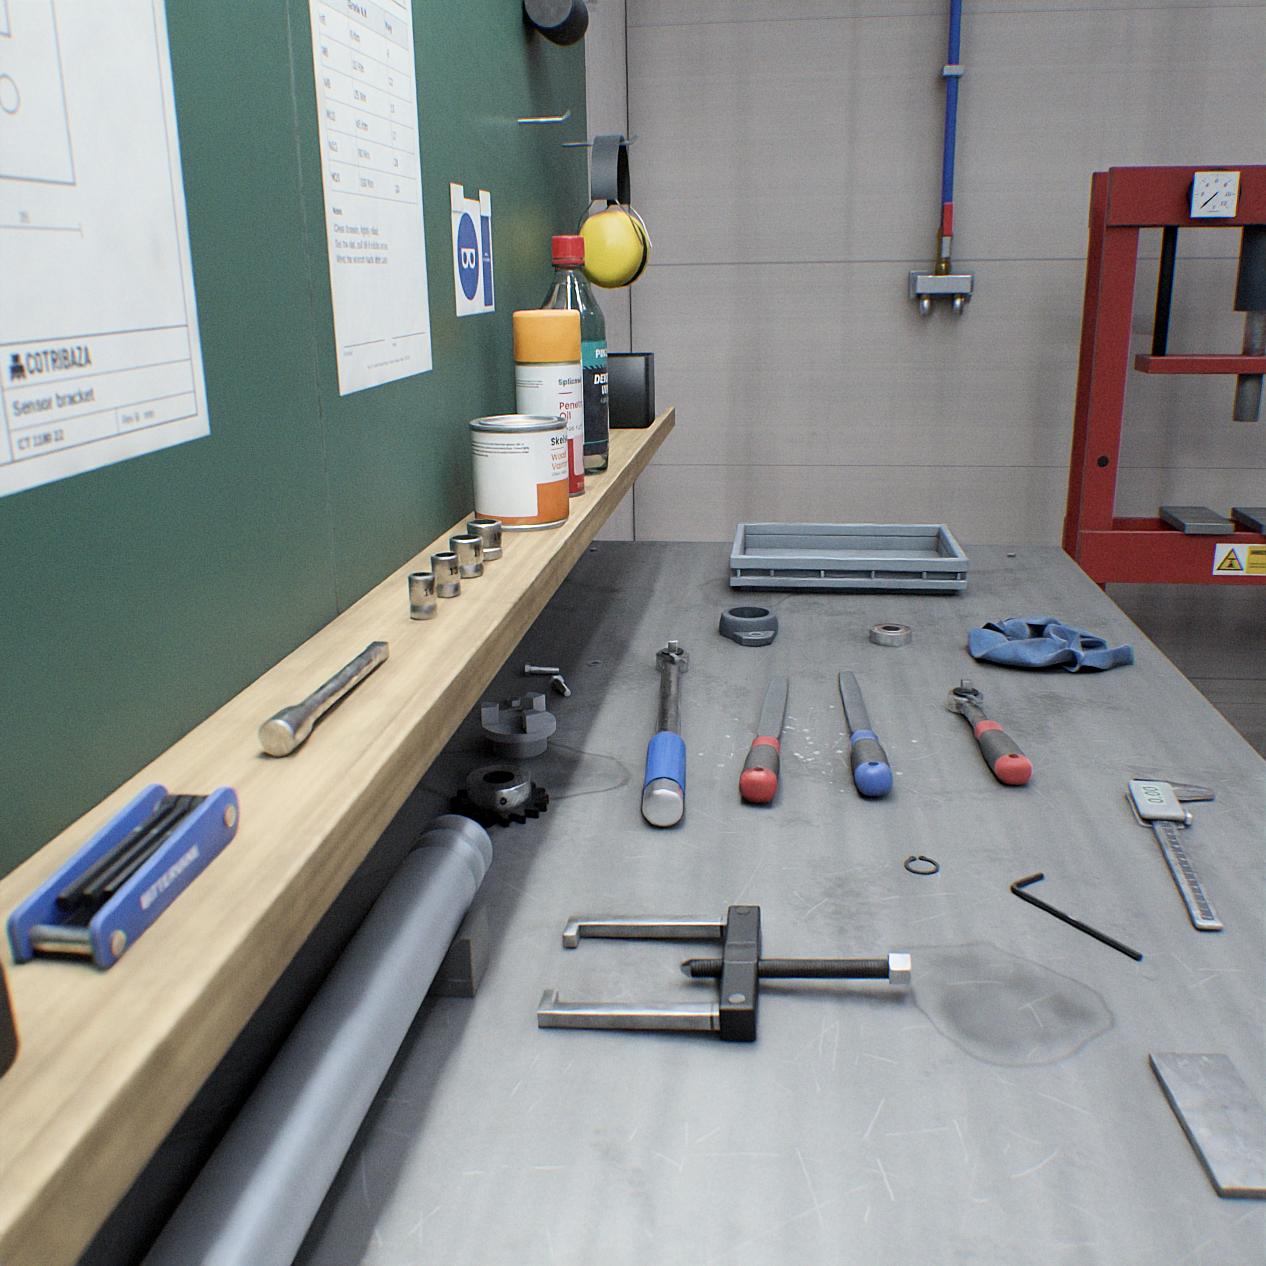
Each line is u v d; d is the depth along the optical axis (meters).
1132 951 0.723
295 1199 0.471
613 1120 0.595
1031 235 2.456
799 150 2.469
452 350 1.031
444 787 0.987
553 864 0.856
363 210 0.805
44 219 0.458
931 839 0.881
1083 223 2.436
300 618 0.718
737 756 1.038
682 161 2.506
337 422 0.770
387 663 0.681
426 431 0.962
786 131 2.462
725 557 1.751
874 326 2.551
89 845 0.422
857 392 2.596
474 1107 0.606
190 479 0.580
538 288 1.380
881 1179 0.552
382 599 0.815
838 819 0.916
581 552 0.984
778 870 0.841
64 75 0.467
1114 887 0.806
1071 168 2.409
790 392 2.616
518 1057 0.645
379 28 0.826
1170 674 1.220
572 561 0.943
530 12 1.254
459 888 0.710
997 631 1.323
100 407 0.500
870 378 2.584
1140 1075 0.618
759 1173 0.557
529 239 1.326
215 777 0.530
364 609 0.791
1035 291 2.487
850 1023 0.668
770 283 2.554
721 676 1.242
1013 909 0.782
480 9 1.094
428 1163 0.568
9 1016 0.331
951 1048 0.644
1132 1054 0.634
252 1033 0.669
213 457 0.603
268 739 0.548
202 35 0.578
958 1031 0.658
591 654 1.322
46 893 0.395
